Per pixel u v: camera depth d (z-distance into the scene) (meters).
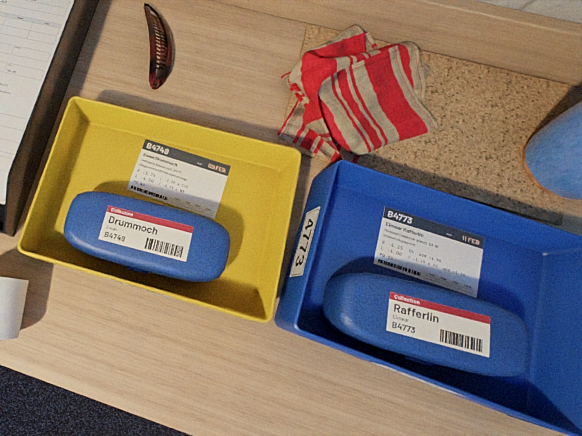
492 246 0.354
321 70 0.373
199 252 0.323
